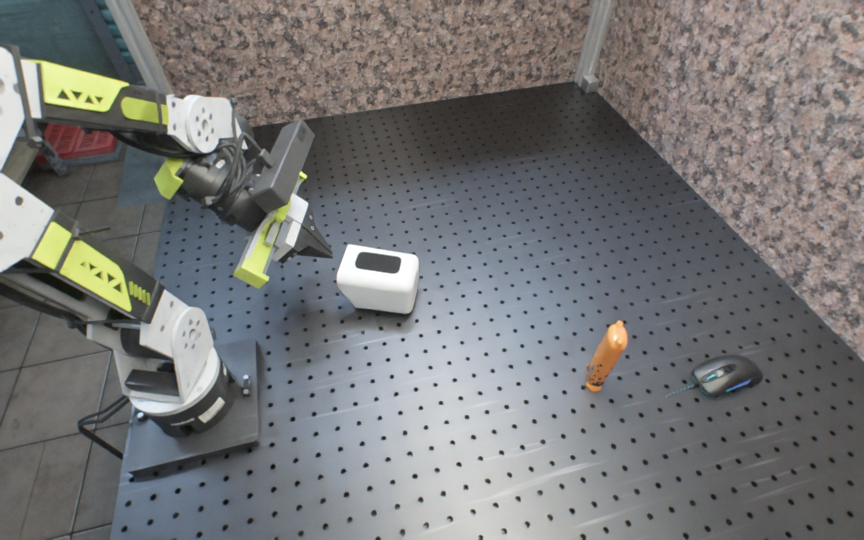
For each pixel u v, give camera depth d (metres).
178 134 0.431
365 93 0.976
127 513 0.489
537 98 1.033
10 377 1.583
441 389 0.578
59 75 0.299
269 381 0.587
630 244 0.738
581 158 0.887
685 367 0.595
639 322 0.640
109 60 2.653
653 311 0.652
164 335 0.439
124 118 0.359
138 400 0.484
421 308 0.659
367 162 0.885
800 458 0.519
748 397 0.567
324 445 0.534
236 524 0.481
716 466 0.521
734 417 0.551
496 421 0.550
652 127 0.896
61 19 2.455
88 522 1.289
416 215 0.786
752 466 0.514
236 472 0.515
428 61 0.959
